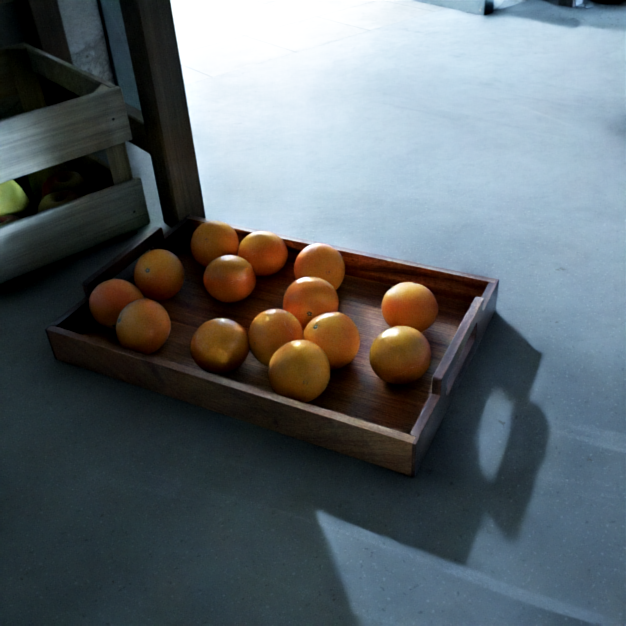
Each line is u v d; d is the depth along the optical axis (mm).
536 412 737
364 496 662
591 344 820
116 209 1036
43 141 924
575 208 1077
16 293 969
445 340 826
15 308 940
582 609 561
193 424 749
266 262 916
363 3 2154
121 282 848
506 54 1688
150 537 637
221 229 947
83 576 609
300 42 1857
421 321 805
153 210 1143
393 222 1071
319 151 1294
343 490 669
